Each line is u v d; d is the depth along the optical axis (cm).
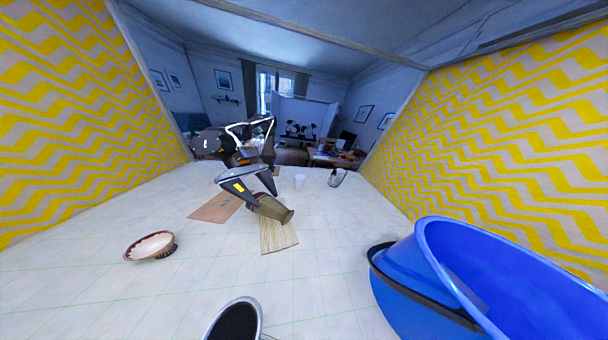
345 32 139.2
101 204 39.5
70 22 30.3
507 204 31.9
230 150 26.5
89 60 33.8
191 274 27.4
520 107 31.8
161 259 29.0
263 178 31.8
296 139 258.9
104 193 40.0
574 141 25.3
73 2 30.4
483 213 35.4
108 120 38.8
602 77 23.7
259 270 29.9
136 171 47.8
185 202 45.3
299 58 224.9
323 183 73.9
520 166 30.8
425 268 19.3
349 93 302.8
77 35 31.5
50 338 18.4
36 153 28.3
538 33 29.8
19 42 25.1
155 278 25.9
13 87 25.1
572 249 24.3
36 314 20.0
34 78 27.0
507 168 32.5
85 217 35.1
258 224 41.5
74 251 27.9
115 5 36.0
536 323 20.0
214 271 28.5
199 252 31.5
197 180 58.2
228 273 28.5
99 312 21.1
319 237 40.5
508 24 76.7
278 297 26.1
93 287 23.5
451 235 28.7
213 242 34.2
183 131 240.6
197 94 288.0
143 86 46.5
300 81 281.9
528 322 20.6
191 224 38.0
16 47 24.9
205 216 41.1
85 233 31.5
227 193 53.0
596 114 23.8
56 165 31.0
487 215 34.7
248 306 20.6
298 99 284.4
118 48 38.9
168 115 55.8
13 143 25.8
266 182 31.7
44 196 29.9
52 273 24.4
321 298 27.0
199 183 56.4
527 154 30.1
